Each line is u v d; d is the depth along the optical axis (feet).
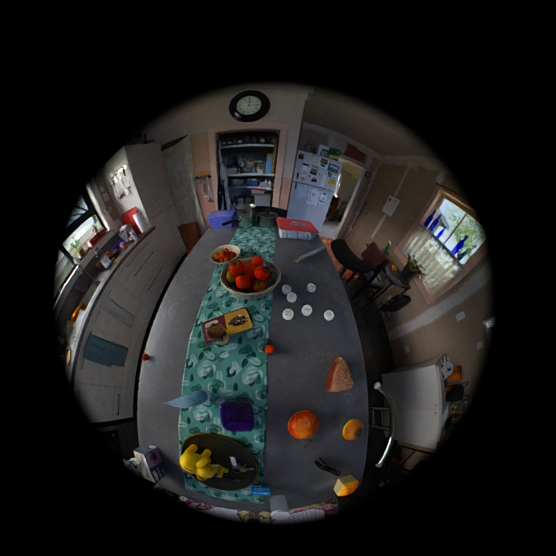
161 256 3.773
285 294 1.701
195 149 1.767
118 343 1.763
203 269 1.816
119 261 1.736
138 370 2.651
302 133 2.545
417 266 2.572
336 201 10.386
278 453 0.658
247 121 1.187
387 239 4.570
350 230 7.620
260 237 2.453
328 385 1.049
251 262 1.546
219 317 1.376
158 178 1.968
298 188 4.411
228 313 1.417
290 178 3.387
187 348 1.158
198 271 1.785
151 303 3.495
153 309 3.619
